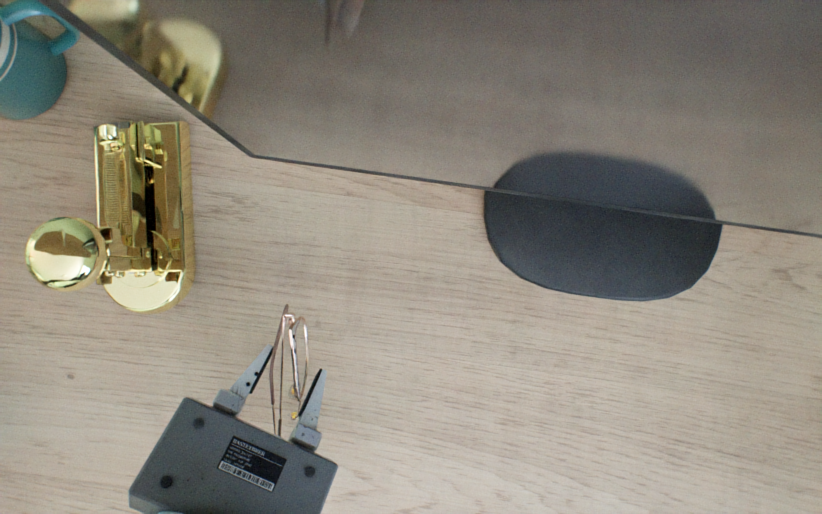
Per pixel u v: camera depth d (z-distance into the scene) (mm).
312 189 489
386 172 369
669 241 476
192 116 491
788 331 490
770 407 486
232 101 244
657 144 220
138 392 478
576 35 138
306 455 362
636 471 481
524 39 144
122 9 159
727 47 133
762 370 488
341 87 204
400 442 479
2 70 418
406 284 486
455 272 488
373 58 171
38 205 484
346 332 483
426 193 491
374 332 484
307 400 394
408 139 270
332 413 480
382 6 136
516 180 334
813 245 495
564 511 479
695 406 485
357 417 480
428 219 490
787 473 484
